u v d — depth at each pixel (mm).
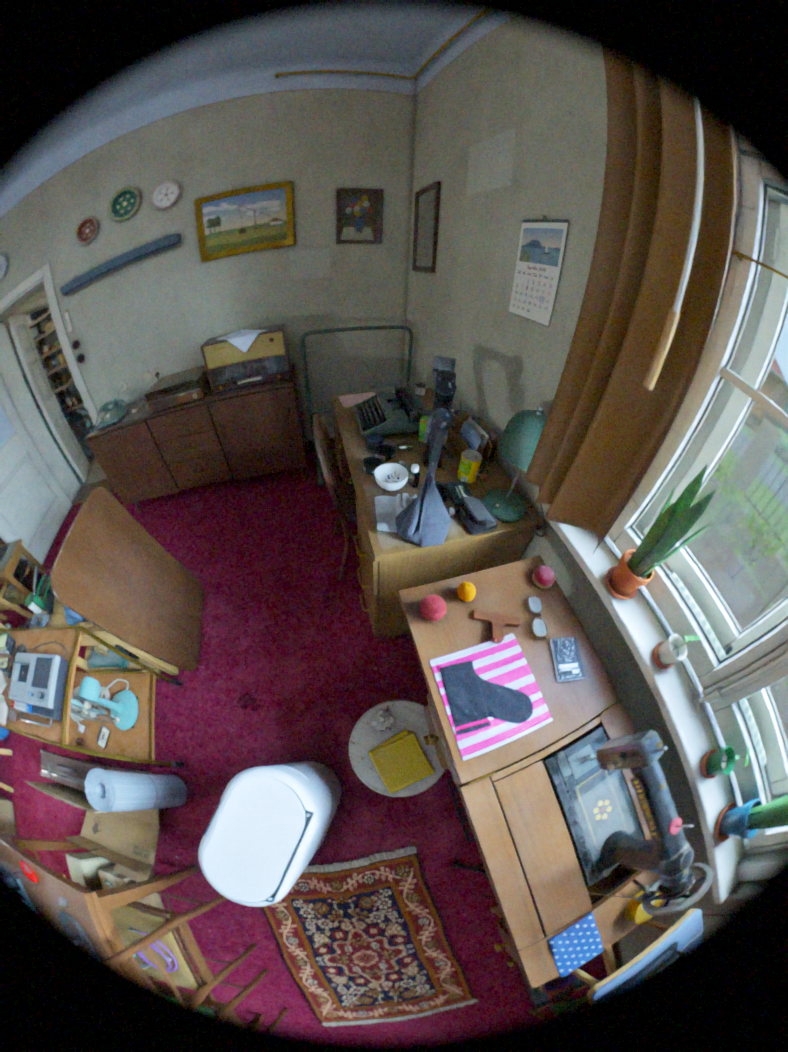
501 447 830
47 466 1672
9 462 1141
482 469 1094
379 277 1629
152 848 507
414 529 868
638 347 305
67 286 813
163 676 1064
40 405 1477
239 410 1652
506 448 804
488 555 1040
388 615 1195
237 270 1342
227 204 980
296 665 1318
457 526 942
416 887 617
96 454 1452
